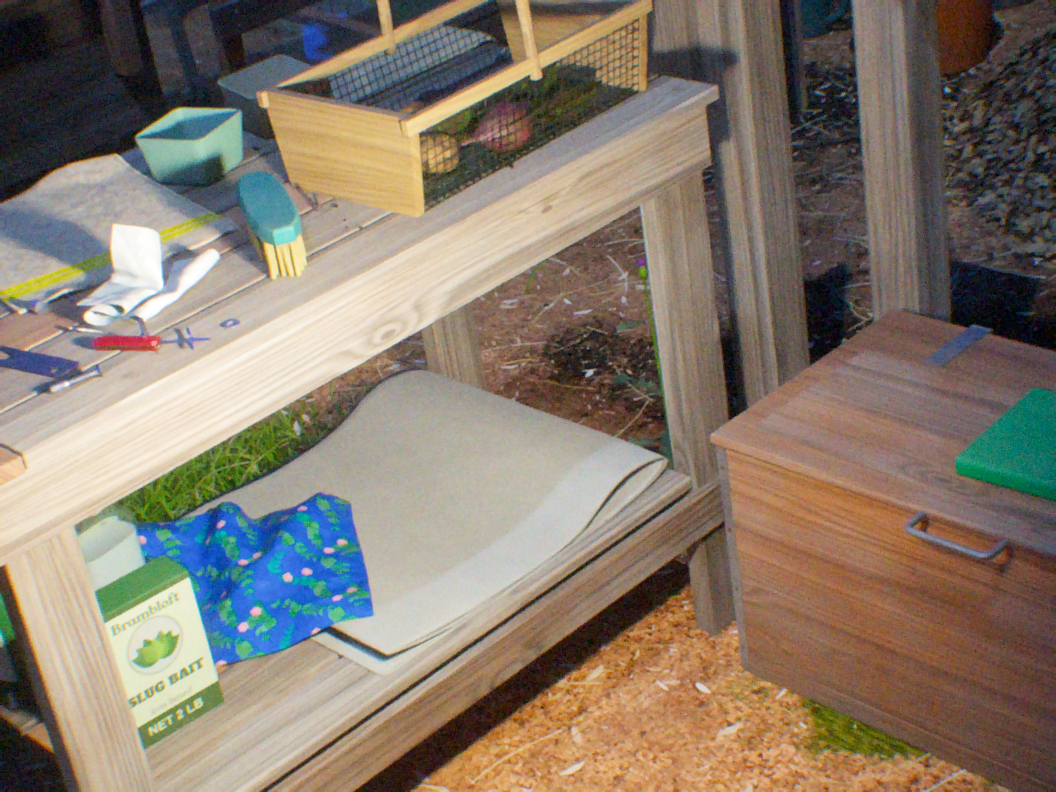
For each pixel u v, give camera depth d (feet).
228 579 8.818
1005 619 7.958
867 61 9.202
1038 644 7.886
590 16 8.522
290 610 8.592
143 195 8.313
